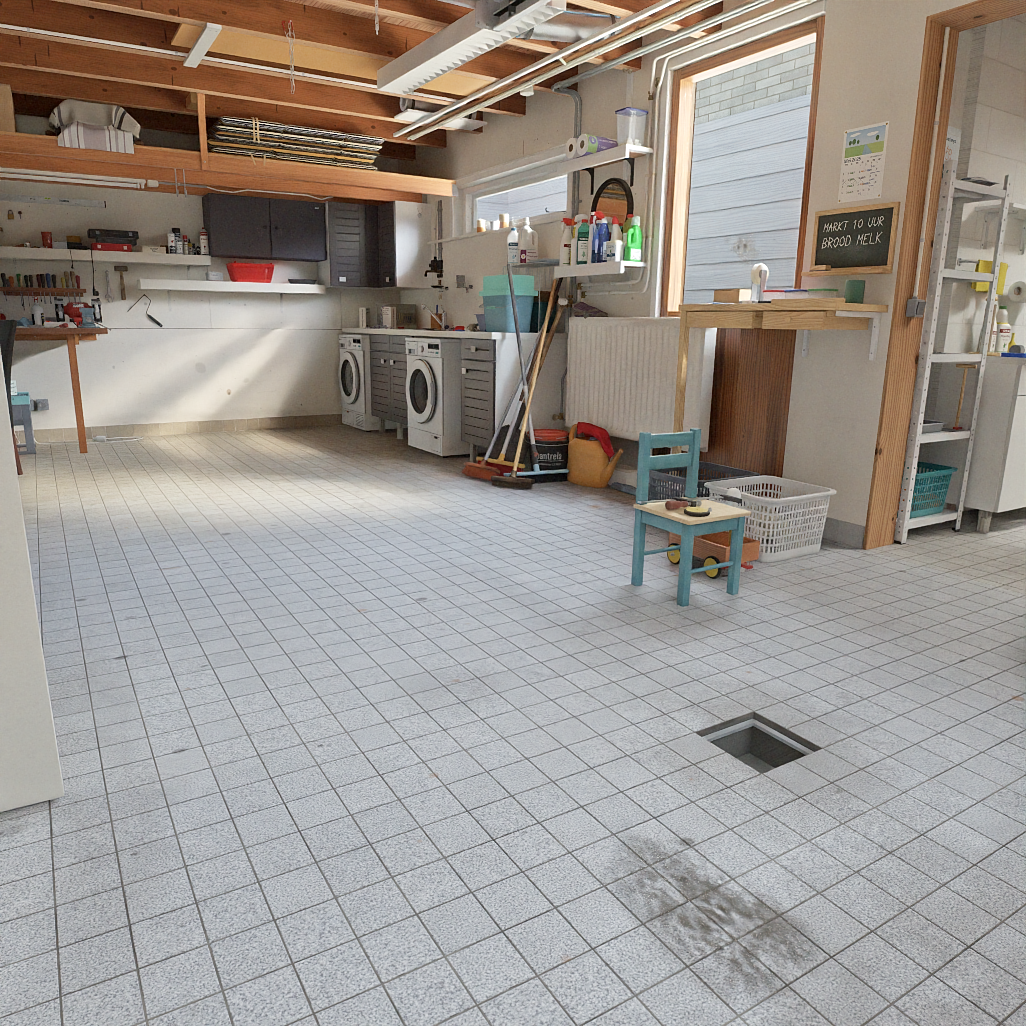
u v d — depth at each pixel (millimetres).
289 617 2554
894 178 3125
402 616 2580
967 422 3729
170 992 1111
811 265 3490
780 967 1174
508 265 4866
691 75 4007
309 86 5088
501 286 4958
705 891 1336
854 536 3477
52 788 1539
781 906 1301
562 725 1892
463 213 6355
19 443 6022
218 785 1622
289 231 6457
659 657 2290
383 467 5228
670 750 1786
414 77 4227
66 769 1664
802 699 2039
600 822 1523
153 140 6051
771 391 3844
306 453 5739
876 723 1917
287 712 1932
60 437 6161
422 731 1854
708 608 2695
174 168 5174
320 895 1312
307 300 6951
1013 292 3911
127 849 1415
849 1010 1098
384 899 1306
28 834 1448
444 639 2398
